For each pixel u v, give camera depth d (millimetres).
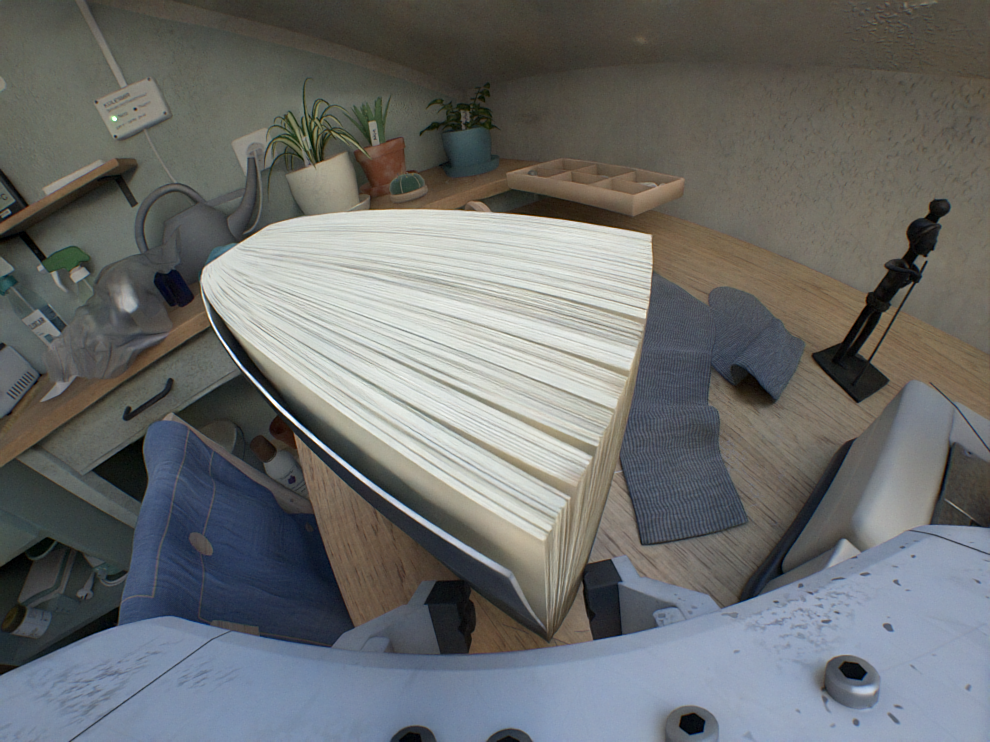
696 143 390
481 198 569
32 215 303
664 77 364
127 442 423
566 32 358
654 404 219
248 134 508
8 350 364
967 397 158
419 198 562
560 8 304
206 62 409
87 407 354
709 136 368
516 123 671
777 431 192
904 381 187
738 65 278
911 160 188
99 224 434
